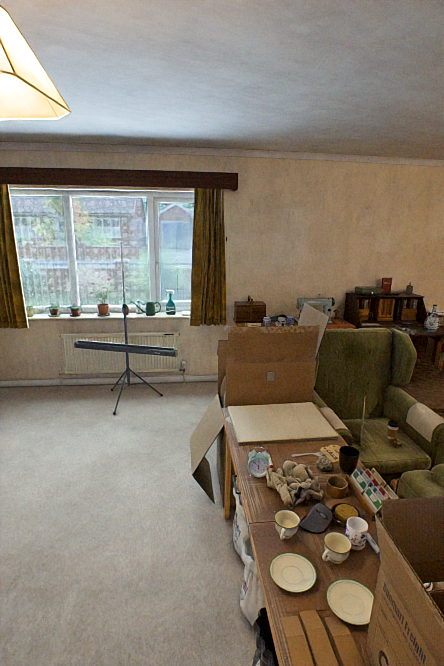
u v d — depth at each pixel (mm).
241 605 1655
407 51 1613
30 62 878
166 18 1398
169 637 1630
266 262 4146
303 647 898
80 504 2423
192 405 3824
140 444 3119
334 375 2718
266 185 3930
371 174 4022
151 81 2028
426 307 4513
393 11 1314
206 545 2128
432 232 4272
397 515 837
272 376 2208
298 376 2230
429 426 2275
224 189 3893
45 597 1794
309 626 951
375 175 4029
